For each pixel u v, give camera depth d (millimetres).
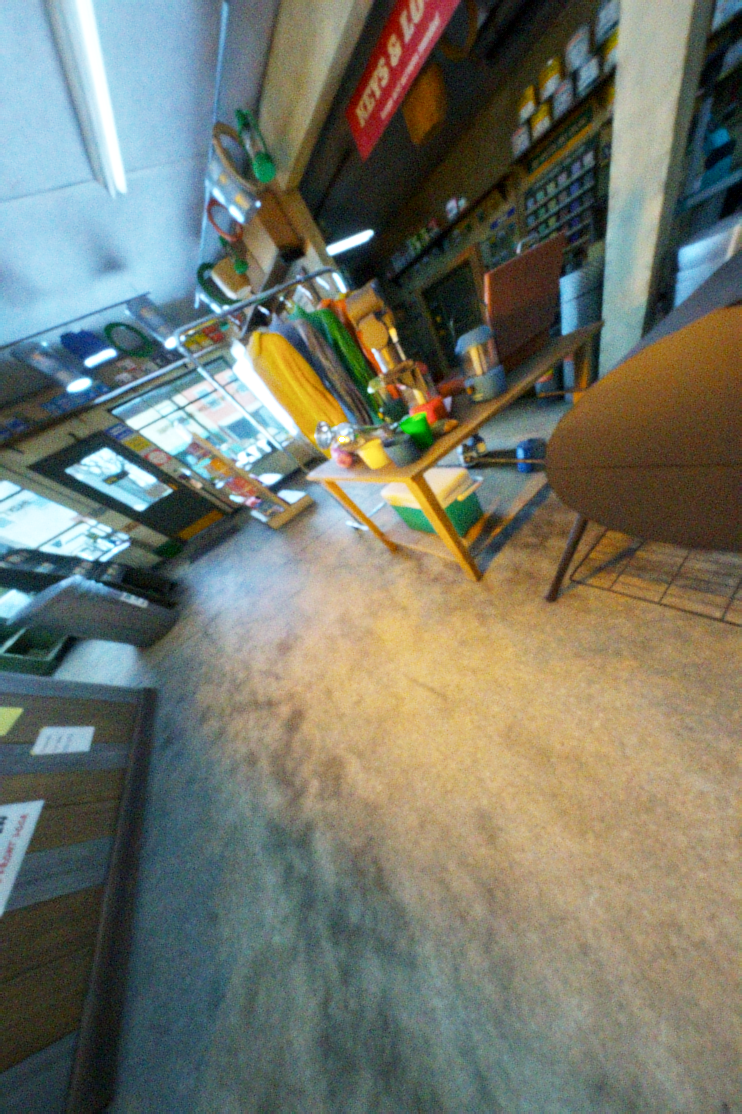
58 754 1047
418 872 606
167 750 1221
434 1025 466
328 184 2602
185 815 951
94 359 2416
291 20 1301
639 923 453
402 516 1329
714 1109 343
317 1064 487
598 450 353
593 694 703
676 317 267
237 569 2551
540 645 850
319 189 2598
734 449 271
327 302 1142
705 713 594
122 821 970
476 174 3212
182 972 655
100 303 2408
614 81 2340
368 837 689
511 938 495
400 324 5347
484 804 640
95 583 1981
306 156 1778
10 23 956
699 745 564
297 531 2599
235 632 1720
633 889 478
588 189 2849
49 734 1088
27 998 602
